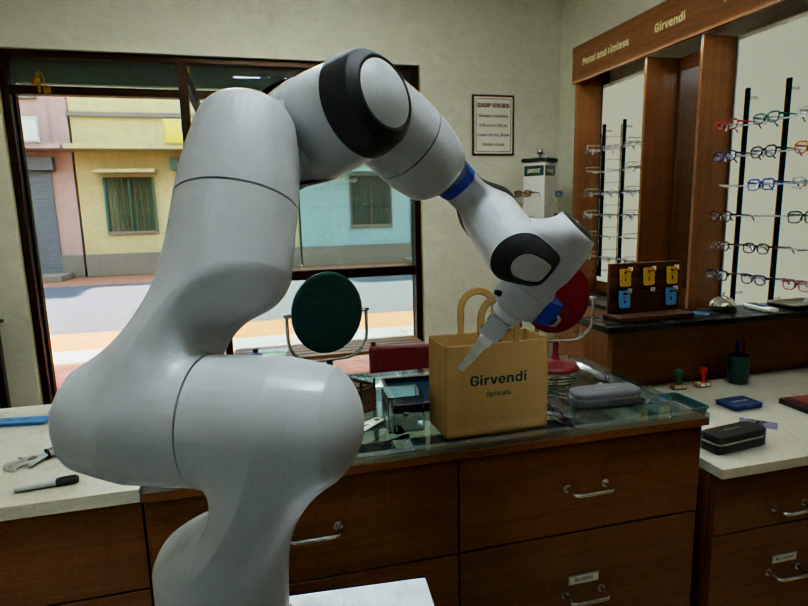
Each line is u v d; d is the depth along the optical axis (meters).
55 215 12.621
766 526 1.386
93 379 0.445
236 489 0.421
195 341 0.473
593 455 1.216
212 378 0.436
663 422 1.240
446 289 4.336
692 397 1.784
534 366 1.179
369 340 4.145
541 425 1.206
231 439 0.415
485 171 4.267
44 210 12.551
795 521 1.405
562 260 0.894
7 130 3.478
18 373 3.671
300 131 0.560
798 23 2.377
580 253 0.894
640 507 1.271
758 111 2.591
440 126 0.698
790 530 1.405
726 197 2.801
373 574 1.126
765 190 2.582
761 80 2.565
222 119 0.491
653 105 3.063
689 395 1.803
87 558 0.979
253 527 0.434
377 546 1.118
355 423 0.443
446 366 1.122
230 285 0.461
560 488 1.208
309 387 0.428
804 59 2.362
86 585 0.986
